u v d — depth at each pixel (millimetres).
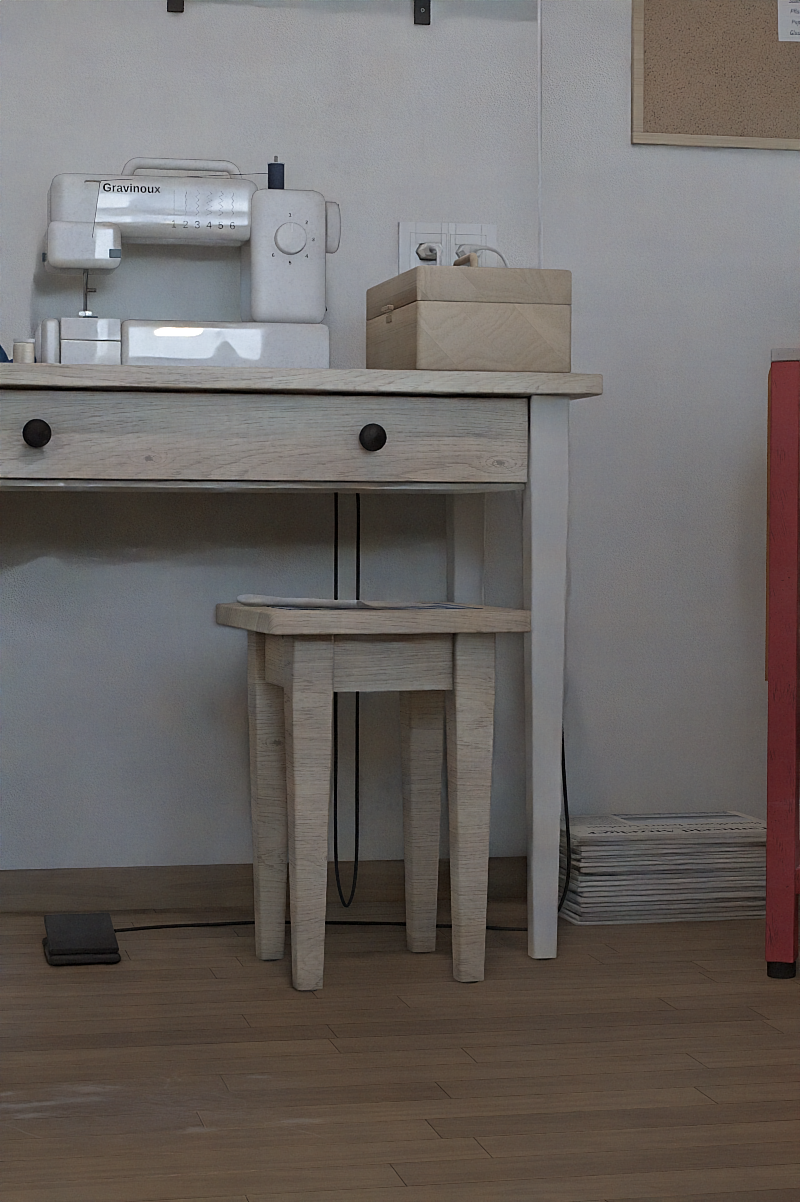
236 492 3235
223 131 3308
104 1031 2501
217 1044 2441
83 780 3296
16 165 3248
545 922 2923
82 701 3292
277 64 3321
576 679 3444
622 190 3434
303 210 3149
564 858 3241
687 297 3461
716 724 3492
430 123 3370
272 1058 2378
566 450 2900
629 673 3461
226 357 3108
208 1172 1955
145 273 3291
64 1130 2089
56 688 3283
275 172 3208
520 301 2861
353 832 3380
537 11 3398
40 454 2772
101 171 3273
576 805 3450
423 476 2871
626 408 3446
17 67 3244
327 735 2706
